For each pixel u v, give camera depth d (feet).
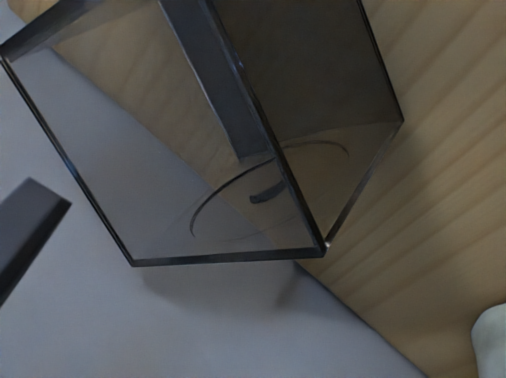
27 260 0.174
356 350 0.755
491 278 0.607
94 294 0.617
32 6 0.762
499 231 0.568
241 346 0.670
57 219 0.200
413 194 0.599
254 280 0.741
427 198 0.592
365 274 0.711
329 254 0.726
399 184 0.602
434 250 0.628
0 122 0.694
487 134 0.515
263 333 0.697
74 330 0.582
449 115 0.525
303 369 0.693
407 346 0.748
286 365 0.685
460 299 0.649
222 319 0.679
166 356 0.615
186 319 0.655
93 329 0.592
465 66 0.490
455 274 0.631
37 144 0.702
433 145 0.552
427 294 0.673
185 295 0.674
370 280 0.713
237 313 0.696
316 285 0.791
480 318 0.631
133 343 0.605
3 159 0.664
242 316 0.697
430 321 0.697
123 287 0.640
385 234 0.654
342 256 0.715
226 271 0.727
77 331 0.583
